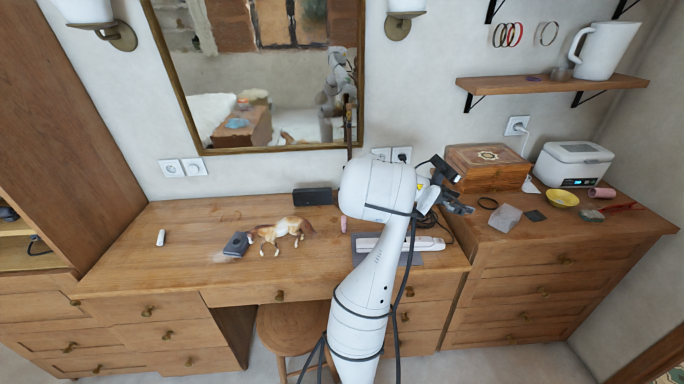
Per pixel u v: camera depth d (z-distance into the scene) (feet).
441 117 3.460
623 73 3.283
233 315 3.699
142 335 3.227
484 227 2.823
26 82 2.409
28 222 2.396
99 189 3.095
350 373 1.266
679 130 2.865
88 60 2.844
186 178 3.738
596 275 3.193
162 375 3.860
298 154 3.635
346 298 1.263
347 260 2.881
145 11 2.551
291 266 2.836
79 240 2.818
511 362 4.232
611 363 3.740
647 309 3.262
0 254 2.923
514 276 3.109
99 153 3.123
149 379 4.180
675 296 2.983
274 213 3.579
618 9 2.866
